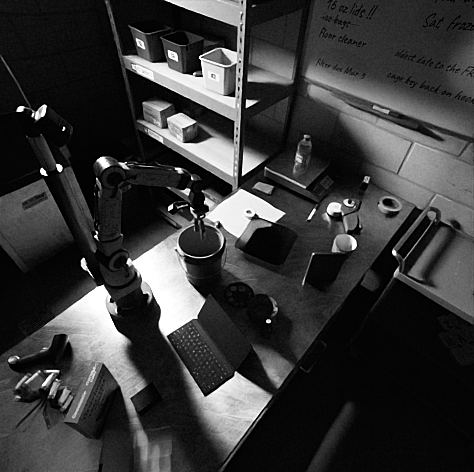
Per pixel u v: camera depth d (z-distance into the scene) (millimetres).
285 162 1760
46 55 2423
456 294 1380
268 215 1593
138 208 2766
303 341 1176
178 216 2669
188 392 1045
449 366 1547
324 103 1730
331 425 1816
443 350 1596
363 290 2332
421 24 1289
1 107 1803
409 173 1641
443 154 1491
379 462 1722
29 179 1874
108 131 3103
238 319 1219
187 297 1270
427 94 1389
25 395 986
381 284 2192
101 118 2978
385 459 1732
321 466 1692
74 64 2576
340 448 1748
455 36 1253
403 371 1882
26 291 2272
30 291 2273
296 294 1304
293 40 1647
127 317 1154
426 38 1299
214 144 2011
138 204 2739
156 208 2720
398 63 1395
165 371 1084
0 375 1058
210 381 1068
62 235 2264
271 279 1345
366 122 1641
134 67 1840
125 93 2923
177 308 1237
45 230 2141
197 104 2161
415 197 1693
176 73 1737
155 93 2634
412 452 1763
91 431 893
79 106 2768
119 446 942
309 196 1664
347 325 2222
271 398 1053
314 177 1686
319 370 2013
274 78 1755
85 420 847
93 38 2590
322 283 1346
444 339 1612
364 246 1491
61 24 2409
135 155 2508
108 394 969
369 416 1857
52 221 2146
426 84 1373
